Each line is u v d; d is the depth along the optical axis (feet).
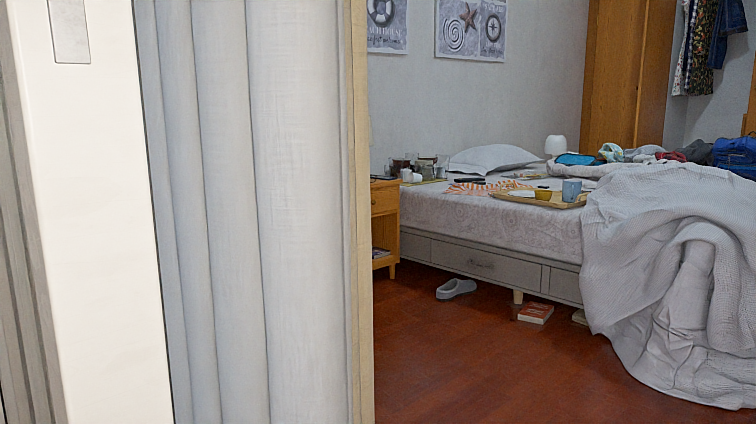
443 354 6.638
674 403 5.520
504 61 12.714
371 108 10.094
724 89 14.799
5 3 0.994
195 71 2.208
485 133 12.725
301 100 1.774
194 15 1.989
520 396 5.680
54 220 1.090
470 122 12.260
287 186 1.844
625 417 5.286
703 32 13.403
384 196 8.935
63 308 1.126
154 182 2.549
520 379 6.026
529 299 8.442
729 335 5.460
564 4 14.337
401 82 10.540
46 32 1.033
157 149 2.496
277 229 1.894
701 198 5.886
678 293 5.605
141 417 1.280
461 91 11.870
